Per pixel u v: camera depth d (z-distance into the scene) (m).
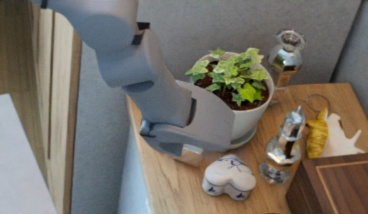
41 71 2.317
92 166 1.666
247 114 1.258
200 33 1.429
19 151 1.271
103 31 0.861
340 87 1.510
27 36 2.733
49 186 2.155
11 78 2.570
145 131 1.042
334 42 1.530
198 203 1.249
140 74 0.915
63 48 1.609
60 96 1.732
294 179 1.237
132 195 1.479
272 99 1.400
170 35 1.415
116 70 0.914
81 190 1.725
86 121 1.547
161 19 1.379
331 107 1.464
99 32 0.862
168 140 1.055
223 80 1.243
